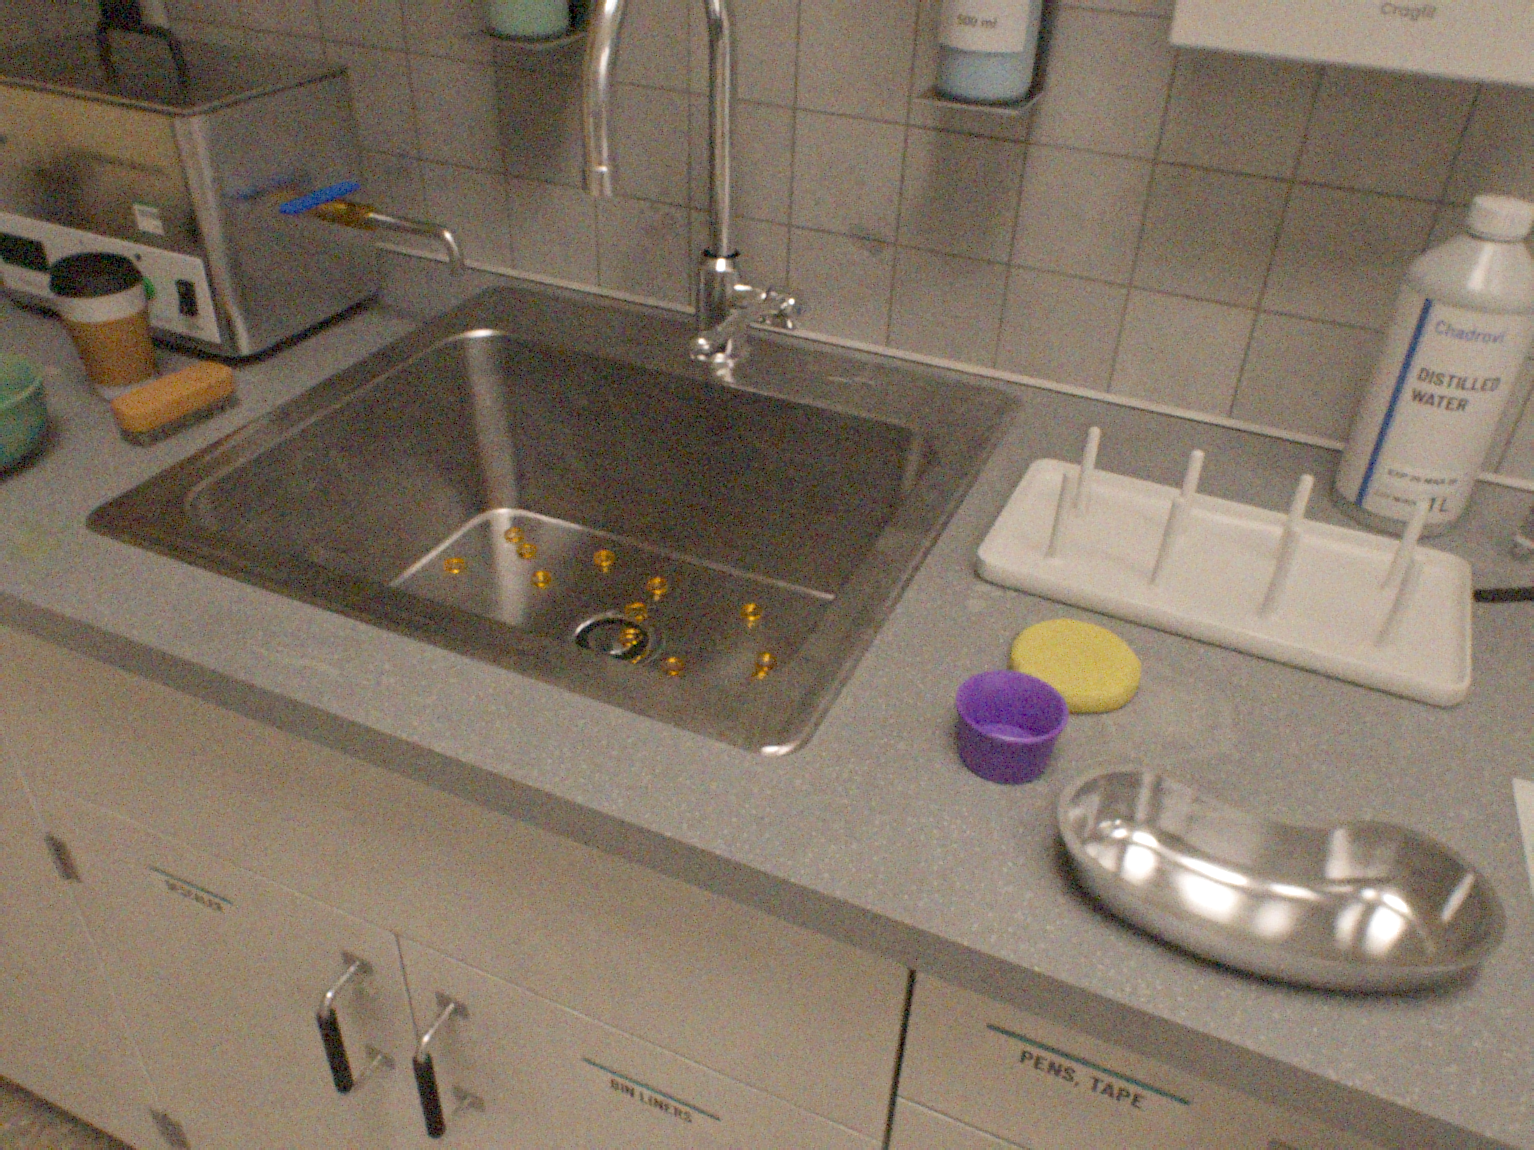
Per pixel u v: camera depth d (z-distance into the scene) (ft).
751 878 2.026
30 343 3.562
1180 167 3.088
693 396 3.545
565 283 4.038
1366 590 2.704
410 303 3.892
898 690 2.392
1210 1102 1.987
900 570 2.712
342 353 3.572
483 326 3.744
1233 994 1.833
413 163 4.055
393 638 2.477
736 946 2.300
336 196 3.396
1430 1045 1.772
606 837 2.132
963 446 3.206
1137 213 3.187
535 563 3.767
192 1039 3.625
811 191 3.527
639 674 2.395
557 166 3.834
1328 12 2.485
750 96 3.459
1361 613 2.631
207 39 4.148
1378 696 2.423
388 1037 3.088
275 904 2.978
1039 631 2.475
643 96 3.594
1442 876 1.930
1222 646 2.531
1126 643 2.540
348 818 2.640
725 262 3.421
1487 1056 1.760
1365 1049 1.763
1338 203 2.981
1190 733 2.315
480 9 3.670
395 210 4.185
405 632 2.482
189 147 3.100
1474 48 2.415
